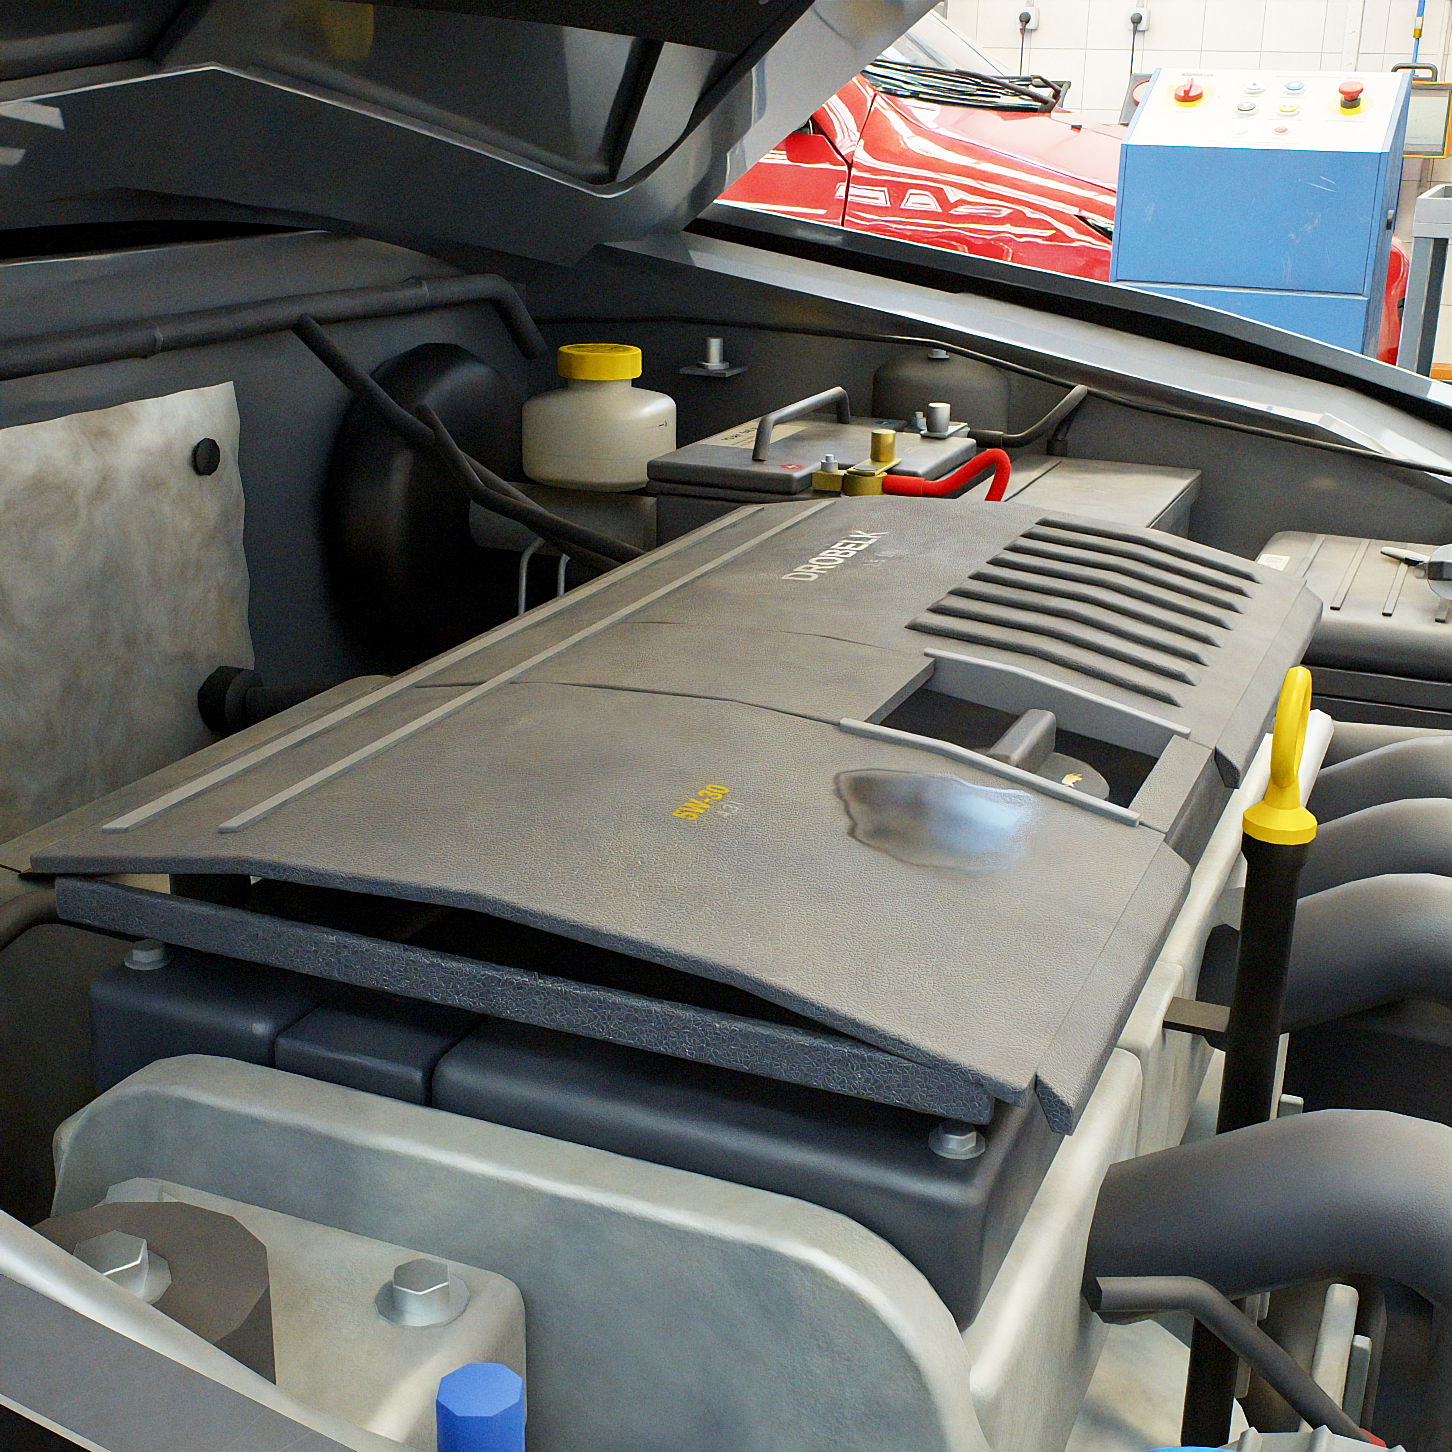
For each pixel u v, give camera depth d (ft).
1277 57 21.167
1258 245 10.103
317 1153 1.708
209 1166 1.765
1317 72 10.454
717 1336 1.591
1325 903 2.398
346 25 3.387
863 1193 1.584
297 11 3.229
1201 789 2.489
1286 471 4.539
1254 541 4.616
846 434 4.505
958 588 2.637
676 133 4.756
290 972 1.892
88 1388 1.059
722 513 4.116
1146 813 2.026
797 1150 1.608
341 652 4.596
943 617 2.488
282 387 4.227
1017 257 12.485
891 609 2.544
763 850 1.770
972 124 13.288
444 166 4.078
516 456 4.810
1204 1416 2.319
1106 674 2.385
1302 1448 1.779
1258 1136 1.853
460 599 4.656
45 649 3.577
